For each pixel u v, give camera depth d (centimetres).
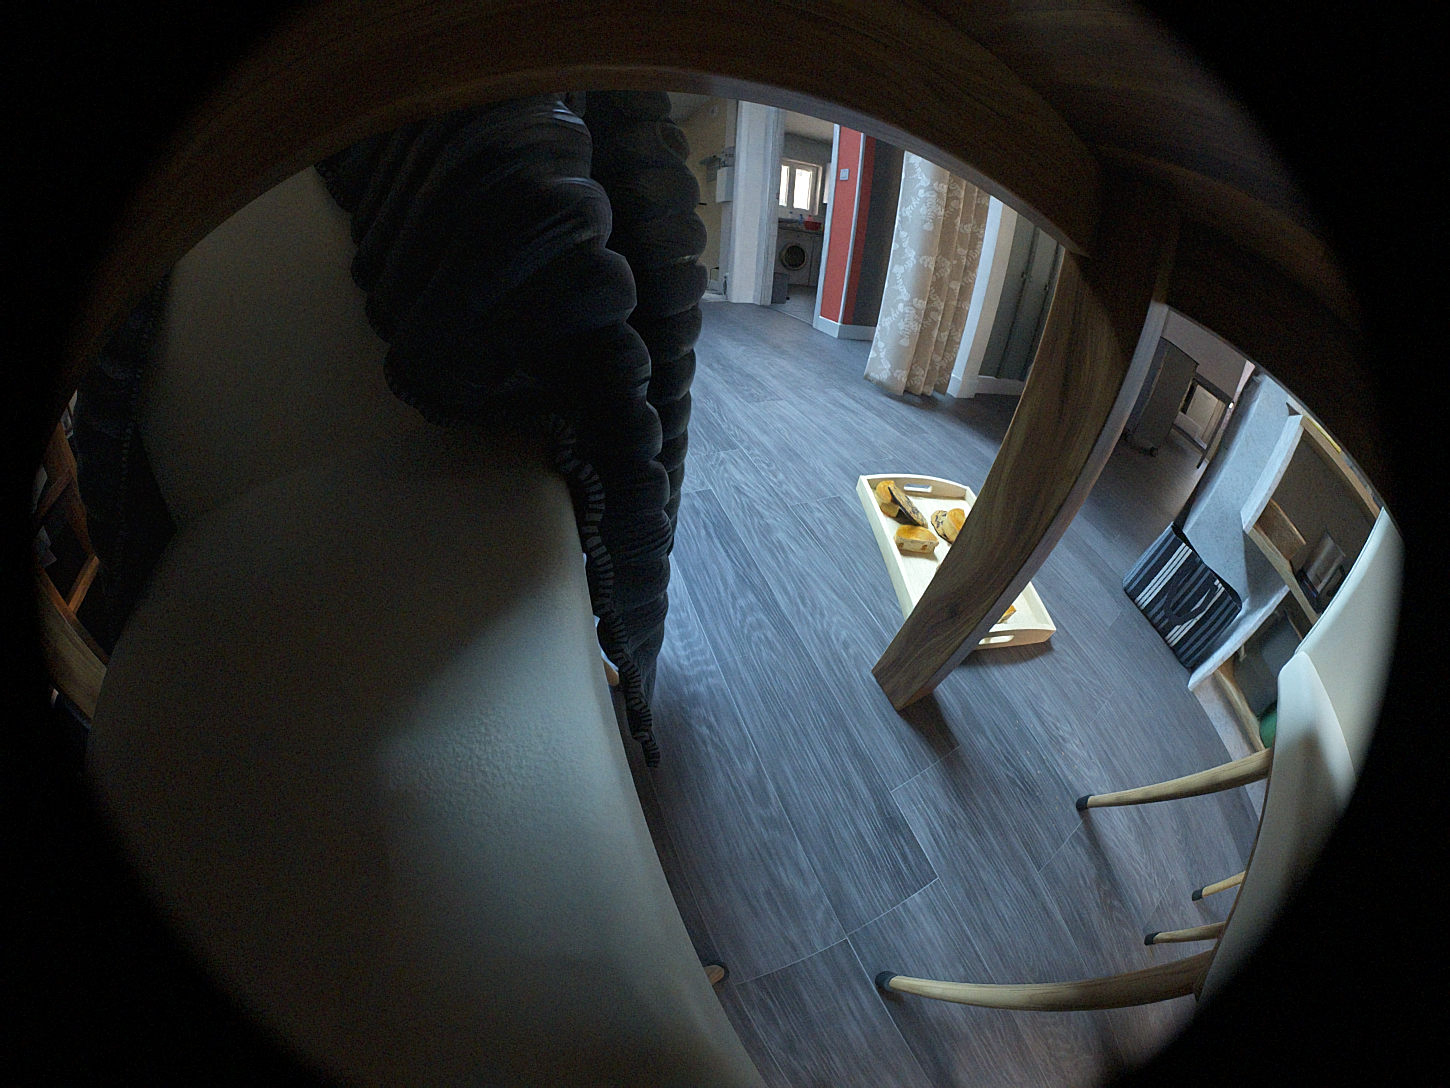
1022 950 20.4
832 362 185.6
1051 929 21.2
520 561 12.4
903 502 81.4
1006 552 32.4
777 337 218.3
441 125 7.0
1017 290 141.4
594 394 18.6
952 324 137.3
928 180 90.0
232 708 5.5
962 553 38.3
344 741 6.6
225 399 11.2
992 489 32.8
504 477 16.1
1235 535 40.7
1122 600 69.6
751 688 57.4
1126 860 24.1
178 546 9.9
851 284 209.0
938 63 6.1
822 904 32.8
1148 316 13.4
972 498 92.6
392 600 10.5
